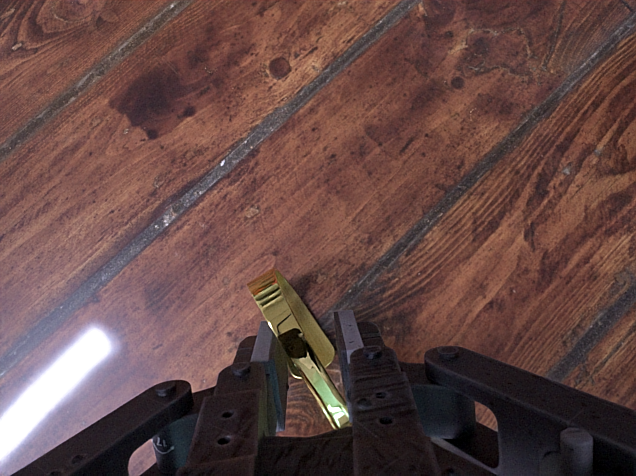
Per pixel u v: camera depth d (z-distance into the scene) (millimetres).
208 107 194
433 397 114
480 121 189
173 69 198
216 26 201
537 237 179
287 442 93
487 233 180
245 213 185
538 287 175
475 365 110
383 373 112
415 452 70
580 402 90
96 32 203
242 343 156
